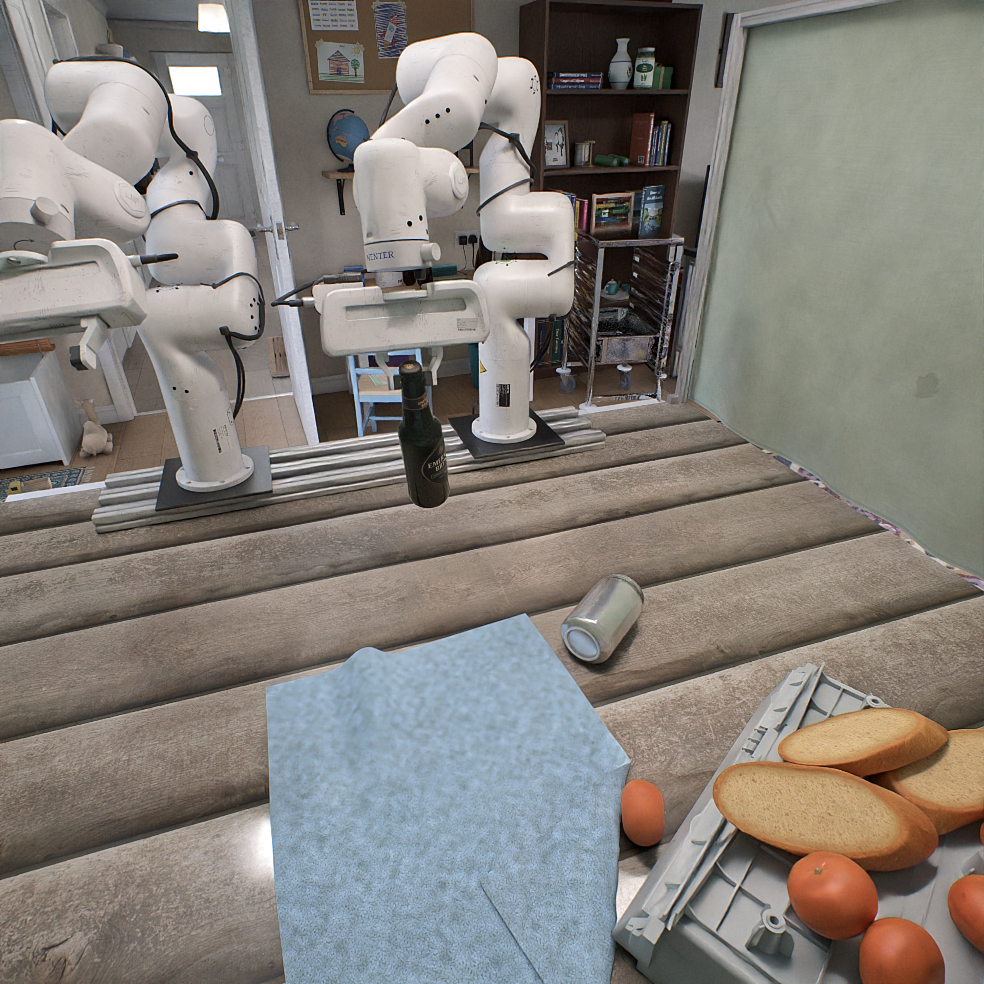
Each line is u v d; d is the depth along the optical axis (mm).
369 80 3000
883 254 935
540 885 531
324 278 714
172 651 780
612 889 525
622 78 3193
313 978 479
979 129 781
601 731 668
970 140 792
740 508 1049
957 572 2169
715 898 444
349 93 2991
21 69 2572
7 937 509
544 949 491
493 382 1141
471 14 3010
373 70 2986
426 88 822
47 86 806
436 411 3415
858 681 728
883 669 744
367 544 971
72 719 693
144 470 1119
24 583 897
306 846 566
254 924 515
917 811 464
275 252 2640
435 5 2949
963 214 817
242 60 2369
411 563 929
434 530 1002
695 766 636
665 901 452
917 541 958
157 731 678
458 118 825
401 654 766
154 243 937
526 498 1083
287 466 1132
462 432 1226
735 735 667
